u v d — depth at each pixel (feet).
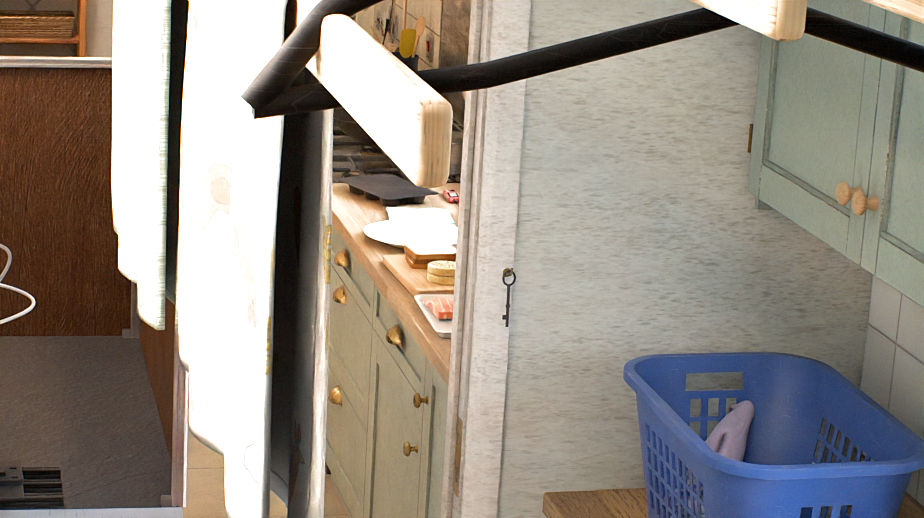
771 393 12.464
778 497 10.690
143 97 5.446
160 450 13.750
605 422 12.591
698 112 12.225
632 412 12.616
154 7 5.041
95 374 15.159
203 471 20.775
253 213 3.495
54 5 38.134
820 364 12.316
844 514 11.735
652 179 12.263
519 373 12.376
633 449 12.682
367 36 2.829
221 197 3.920
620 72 12.048
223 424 4.011
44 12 38.122
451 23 23.177
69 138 15.613
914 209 10.082
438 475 15.487
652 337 12.521
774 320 12.687
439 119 2.416
